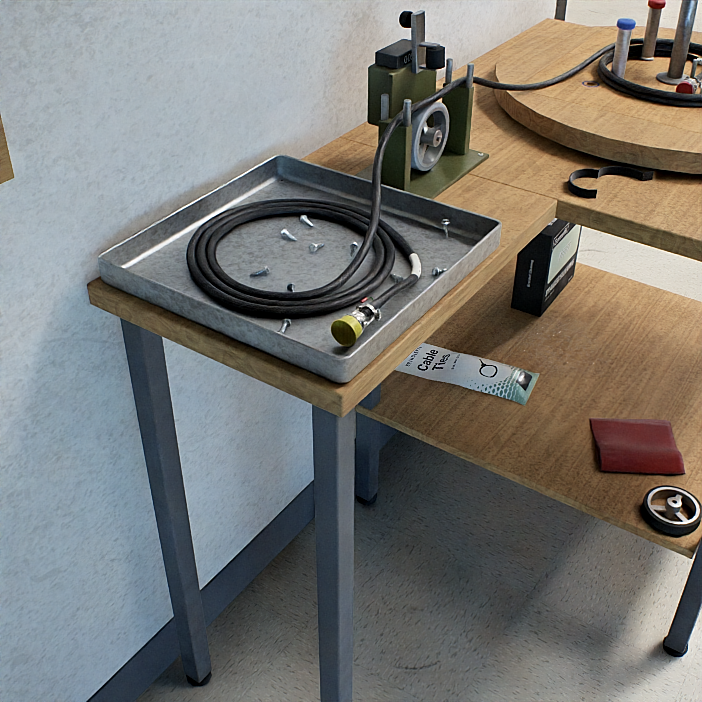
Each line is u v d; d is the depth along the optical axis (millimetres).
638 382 1807
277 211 1201
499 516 1868
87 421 1195
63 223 1044
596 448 1651
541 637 1631
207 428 1436
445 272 1035
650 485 1576
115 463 1274
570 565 1764
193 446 1421
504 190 1278
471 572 1751
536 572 1751
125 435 1271
